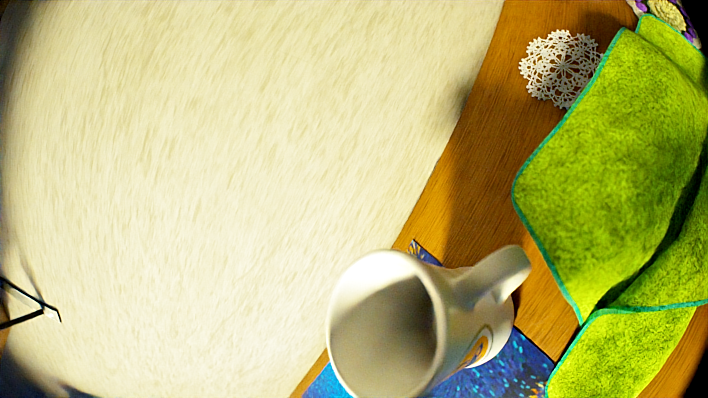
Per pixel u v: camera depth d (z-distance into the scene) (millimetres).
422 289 185
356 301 157
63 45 78
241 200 210
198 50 145
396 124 244
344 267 296
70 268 147
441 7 204
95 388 200
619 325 68
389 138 247
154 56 131
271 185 217
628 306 58
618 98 68
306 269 273
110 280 176
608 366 61
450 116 269
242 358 296
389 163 260
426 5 197
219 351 273
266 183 214
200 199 194
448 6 206
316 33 176
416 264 110
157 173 168
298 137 209
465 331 100
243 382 323
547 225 104
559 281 91
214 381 297
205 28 139
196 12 130
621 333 64
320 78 195
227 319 257
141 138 152
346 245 282
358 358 139
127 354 212
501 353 145
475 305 117
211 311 243
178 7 121
